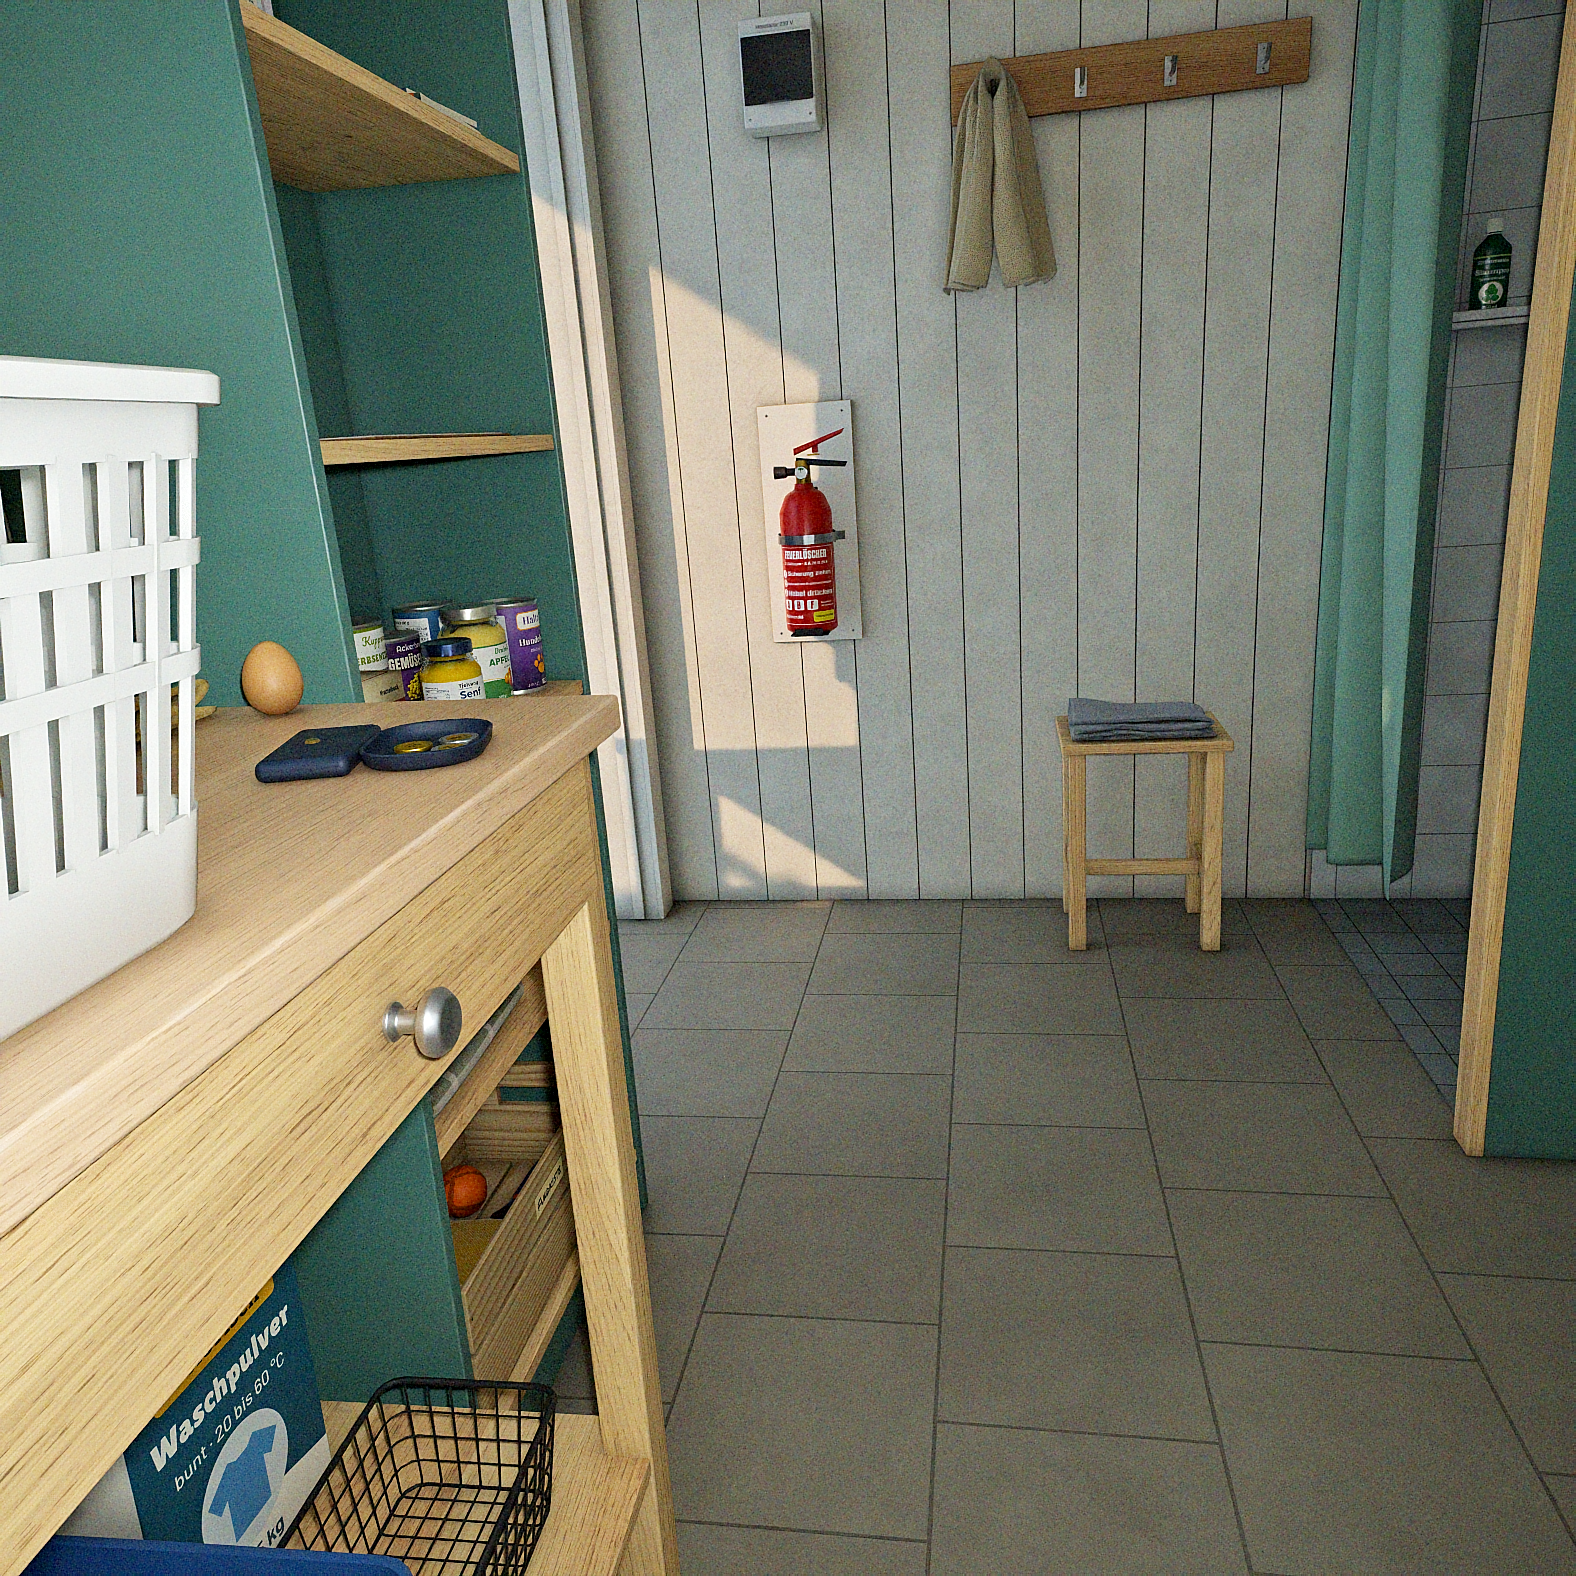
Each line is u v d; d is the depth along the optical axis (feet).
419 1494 3.463
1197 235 7.817
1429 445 7.101
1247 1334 4.814
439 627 4.917
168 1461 2.916
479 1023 2.332
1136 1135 6.148
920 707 8.943
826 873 9.425
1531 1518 4.002
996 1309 5.025
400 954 2.033
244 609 3.267
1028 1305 5.036
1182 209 7.790
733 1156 6.202
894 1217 5.641
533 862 2.614
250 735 2.901
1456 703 8.328
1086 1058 6.903
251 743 2.816
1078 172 7.823
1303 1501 4.095
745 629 8.983
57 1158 1.253
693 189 8.200
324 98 3.538
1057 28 7.625
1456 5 6.512
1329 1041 6.921
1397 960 7.811
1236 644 8.476
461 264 4.731
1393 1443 4.296
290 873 1.898
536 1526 3.323
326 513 3.182
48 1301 1.293
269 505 3.174
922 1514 4.128
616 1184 3.276
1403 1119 6.148
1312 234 7.721
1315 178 7.636
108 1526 2.864
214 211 2.986
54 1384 1.302
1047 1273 5.213
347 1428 3.715
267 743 2.805
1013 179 7.517
